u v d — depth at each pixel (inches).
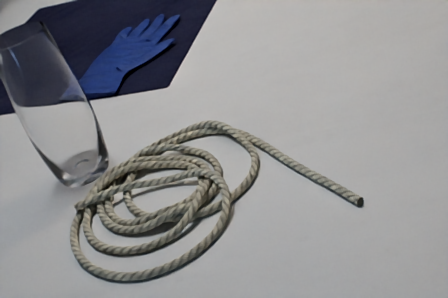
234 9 39.40
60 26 46.04
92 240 25.31
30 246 26.69
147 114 32.43
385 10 33.56
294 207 23.75
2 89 40.27
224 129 28.40
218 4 40.74
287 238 22.60
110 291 23.16
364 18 33.56
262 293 20.97
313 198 23.83
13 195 30.20
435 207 21.67
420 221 21.38
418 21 31.67
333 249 21.55
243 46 35.16
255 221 23.79
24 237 27.31
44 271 25.15
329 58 31.42
